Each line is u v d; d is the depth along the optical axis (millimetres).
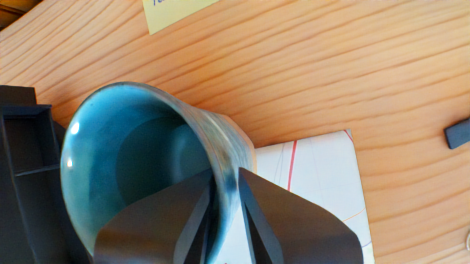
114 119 143
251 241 109
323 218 84
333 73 196
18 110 163
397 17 190
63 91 234
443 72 185
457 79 183
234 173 137
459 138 176
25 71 245
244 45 206
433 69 186
